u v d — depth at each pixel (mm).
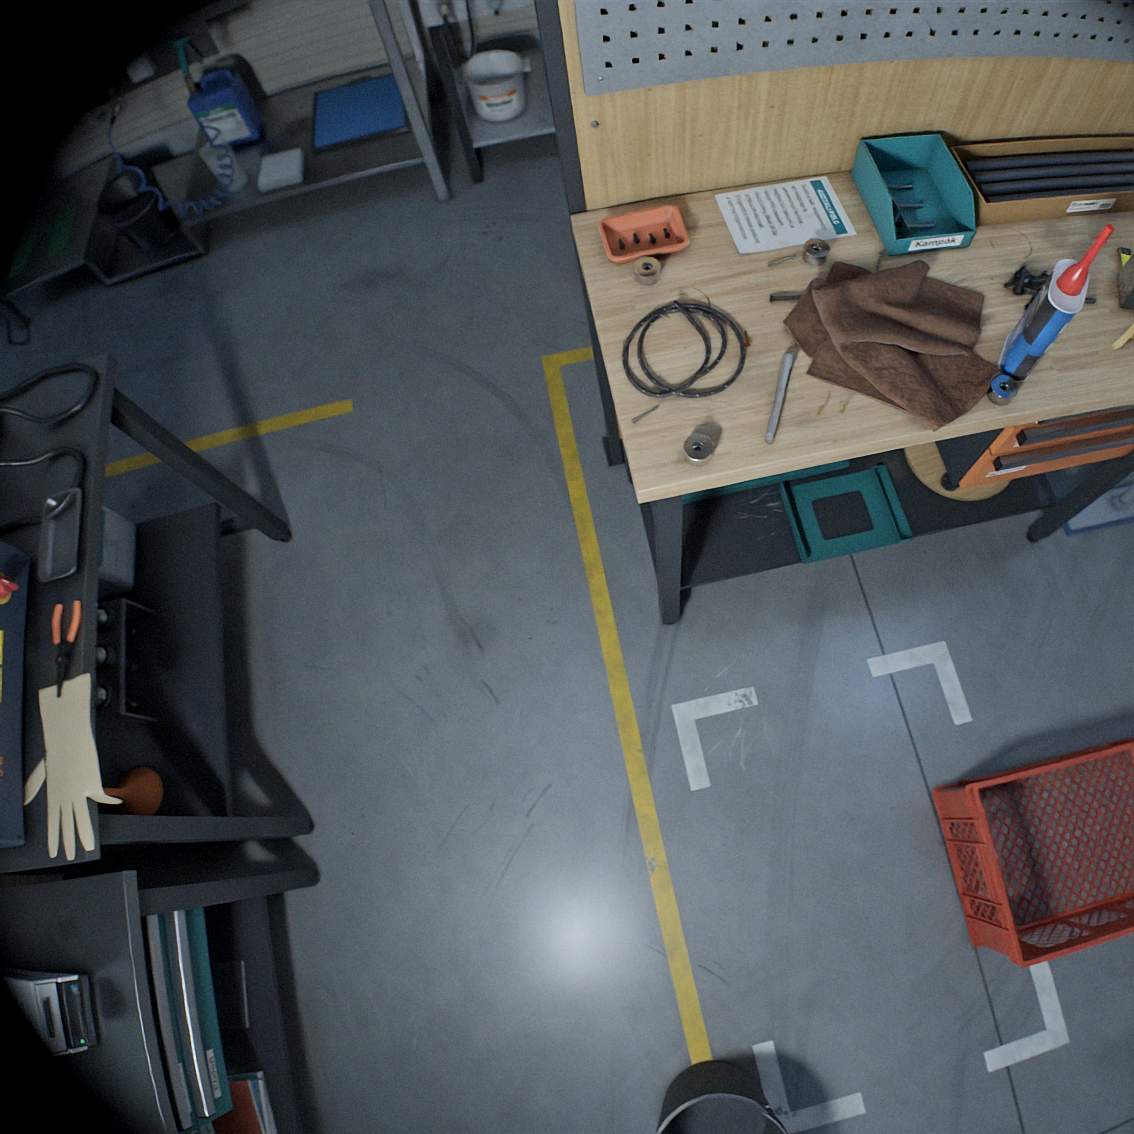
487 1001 1541
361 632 1816
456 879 1626
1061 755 1711
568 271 2185
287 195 2106
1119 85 1026
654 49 847
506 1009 1536
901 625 1819
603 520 1914
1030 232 1100
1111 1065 1476
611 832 1661
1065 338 1031
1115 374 1011
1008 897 1607
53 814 898
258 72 2244
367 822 1666
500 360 2079
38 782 912
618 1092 1481
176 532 1583
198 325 2144
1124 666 1782
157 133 2302
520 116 2215
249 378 2071
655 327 1032
